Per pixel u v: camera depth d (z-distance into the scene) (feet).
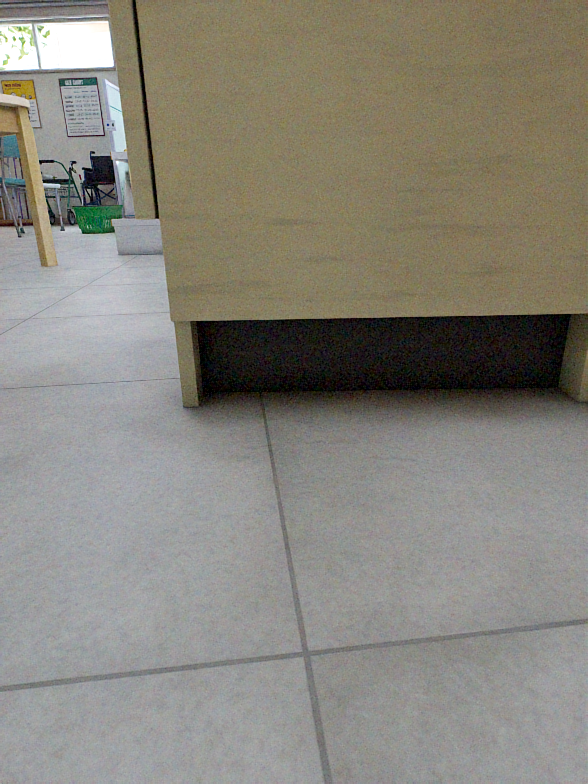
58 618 0.915
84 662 0.825
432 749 0.681
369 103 1.443
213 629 0.882
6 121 5.851
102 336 2.910
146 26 1.390
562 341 1.886
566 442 1.517
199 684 0.782
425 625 0.879
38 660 0.831
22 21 21.847
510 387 1.954
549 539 1.091
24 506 1.263
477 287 1.617
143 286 4.694
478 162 1.490
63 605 0.944
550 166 1.489
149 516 1.209
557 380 1.940
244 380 1.970
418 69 1.410
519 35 1.377
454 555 1.049
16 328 3.162
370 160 1.495
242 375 1.963
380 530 1.135
